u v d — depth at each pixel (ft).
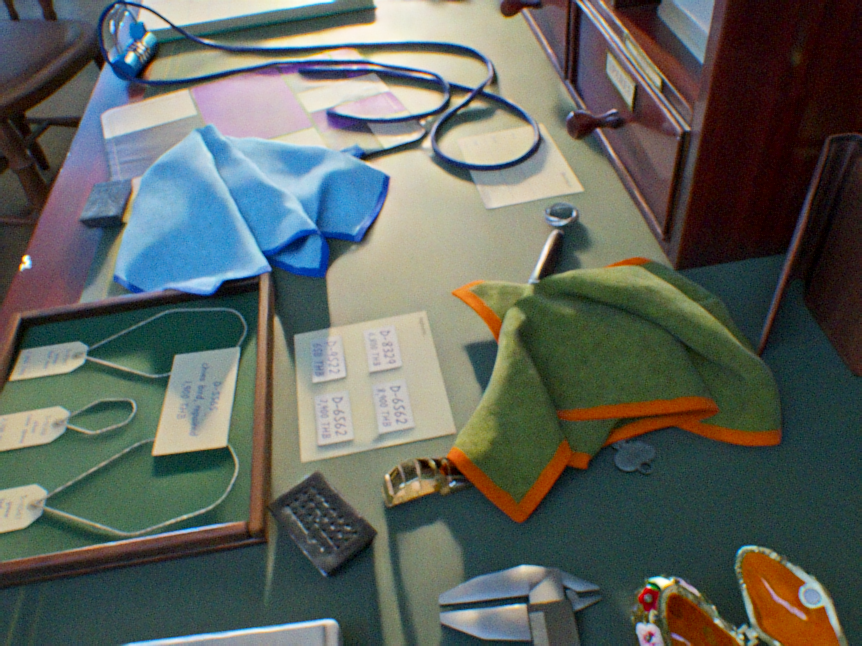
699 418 1.261
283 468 1.282
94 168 2.091
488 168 1.881
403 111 2.148
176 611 1.111
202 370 1.430
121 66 2.450
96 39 5.560
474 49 2.381
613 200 1.754
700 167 1.369
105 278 1.718
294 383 1.424
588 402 1.273
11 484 1.284
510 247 1.662
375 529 1.180
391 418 1.334
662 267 1.522
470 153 1.961
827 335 1.379
